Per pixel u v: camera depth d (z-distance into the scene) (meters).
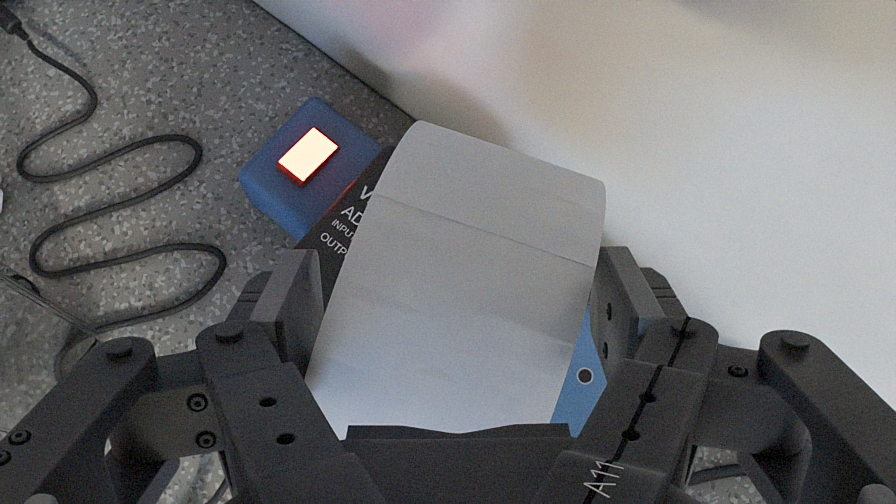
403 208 0.153
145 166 0.359
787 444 0.120
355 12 0.323
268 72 0.378
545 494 0.077
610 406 0.096
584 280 0.151
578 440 0.090
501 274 0.149
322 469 0.081
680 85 0.219
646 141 0.256
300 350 0.145
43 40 0.371
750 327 0.315
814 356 0.116
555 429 0.103
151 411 0.117
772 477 0.117
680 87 0.219
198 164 0.362
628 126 0.256
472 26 0.270
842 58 0.166
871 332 0.250
